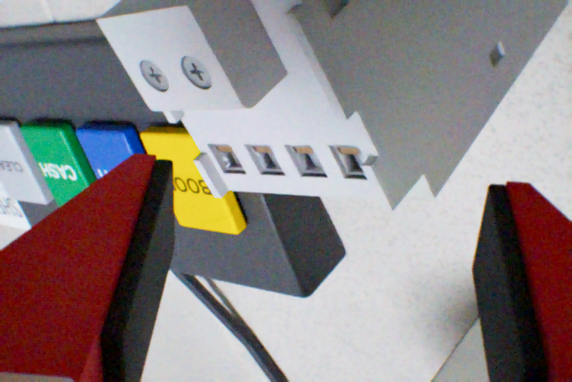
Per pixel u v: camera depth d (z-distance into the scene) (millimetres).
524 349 89
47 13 331
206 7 142
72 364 82
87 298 90
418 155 160
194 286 374
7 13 348
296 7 141
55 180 349
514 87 222
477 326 264
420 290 297
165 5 145
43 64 323
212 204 288
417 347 319
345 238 305
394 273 300
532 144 230
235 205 287
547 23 185
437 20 162
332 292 331
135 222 102
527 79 218
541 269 97
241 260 307
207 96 152
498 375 98
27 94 341
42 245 96
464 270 277
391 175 155
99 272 93
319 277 300
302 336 365
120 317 90
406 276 297
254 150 175
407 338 320
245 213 291
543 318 90
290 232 290
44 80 328
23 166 360
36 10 334
